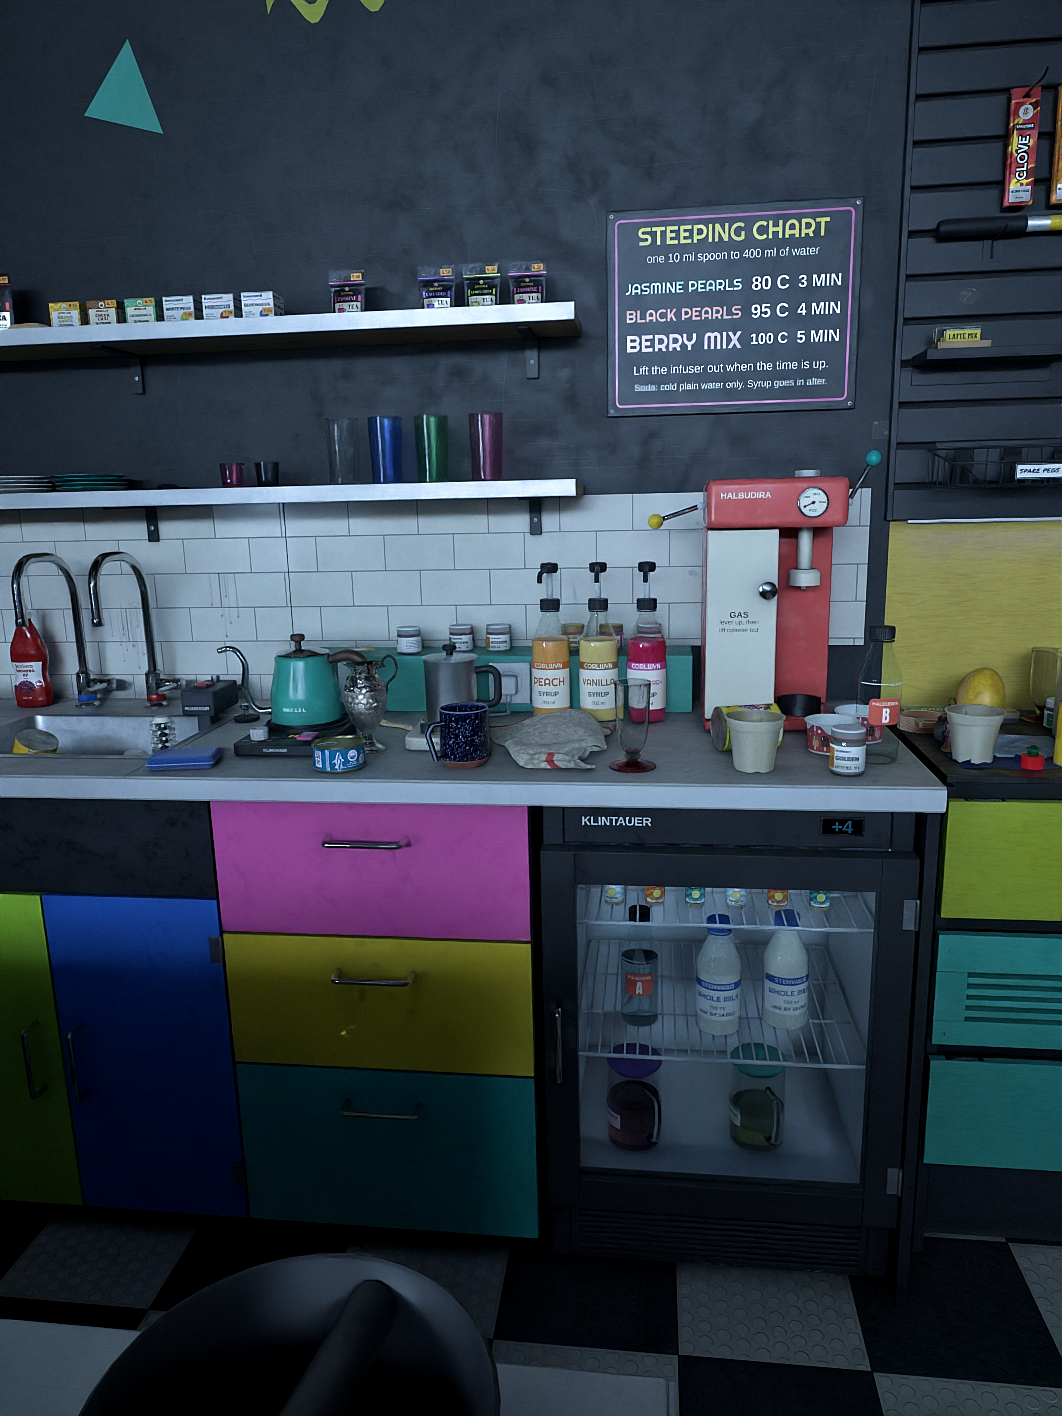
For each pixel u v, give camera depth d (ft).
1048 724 5.947
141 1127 5.743
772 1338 5.208
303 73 6.230
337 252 6.439
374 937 5.306
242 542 6.915
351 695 5.463
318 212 6.400
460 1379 1.305
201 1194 5.793
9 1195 5.971
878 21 5.780
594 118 6.078
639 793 4.855
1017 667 6.471
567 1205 5.518
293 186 6.384
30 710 6.932
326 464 6.749
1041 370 6.001
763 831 5.033
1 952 5.602
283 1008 5.452
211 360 6.693
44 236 6.653
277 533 6.870
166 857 5.341
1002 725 6.104
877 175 5.953
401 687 6.582
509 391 6.494
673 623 6.663
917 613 6.476
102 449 6.923
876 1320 5.304
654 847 5.095
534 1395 1.571
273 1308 1.399
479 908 5.175
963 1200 5.845
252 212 6.451
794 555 6.012
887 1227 5.299
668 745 5.560
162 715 6.274
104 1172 5.846
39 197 6.601
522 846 5.069
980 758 5.235
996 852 5.138
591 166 6.139
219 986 5.473
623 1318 5.356
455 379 6.520
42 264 6.695
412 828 5.124
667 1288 5.551
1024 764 5.156
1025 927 5.352
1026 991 5.280
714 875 4.991
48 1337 1.702
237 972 5.439
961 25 5.676
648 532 6.553
